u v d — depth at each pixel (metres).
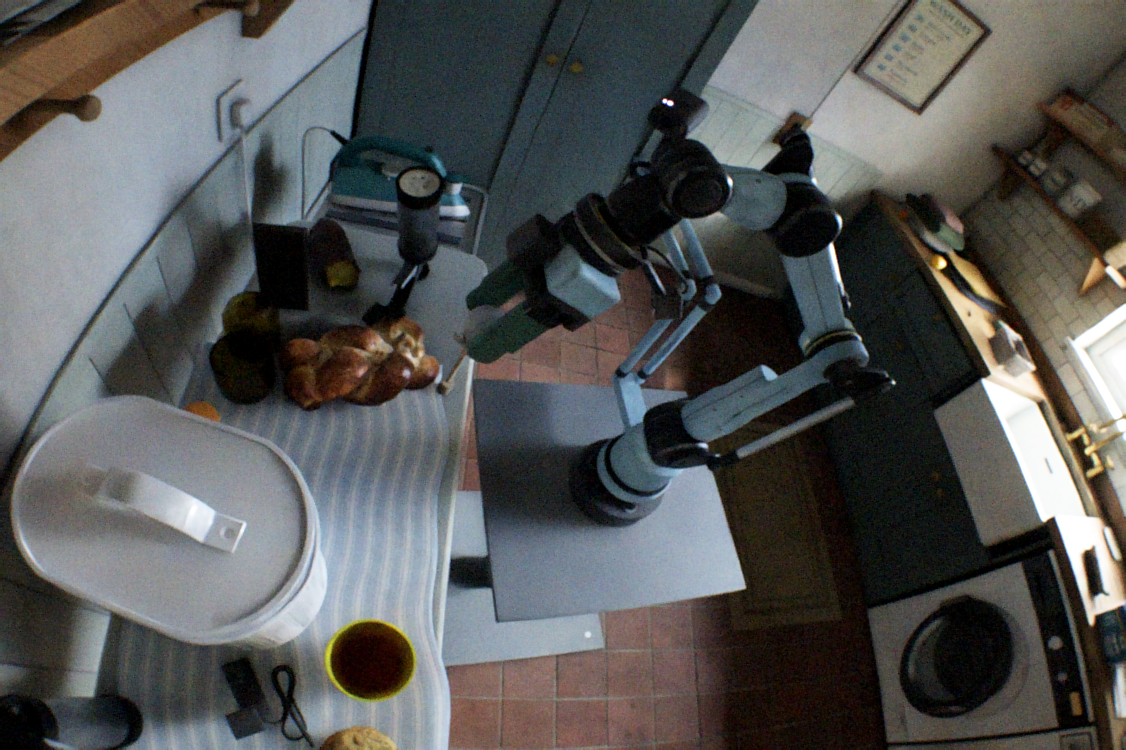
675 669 1.465
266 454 0.376
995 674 1.100
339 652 0.463
